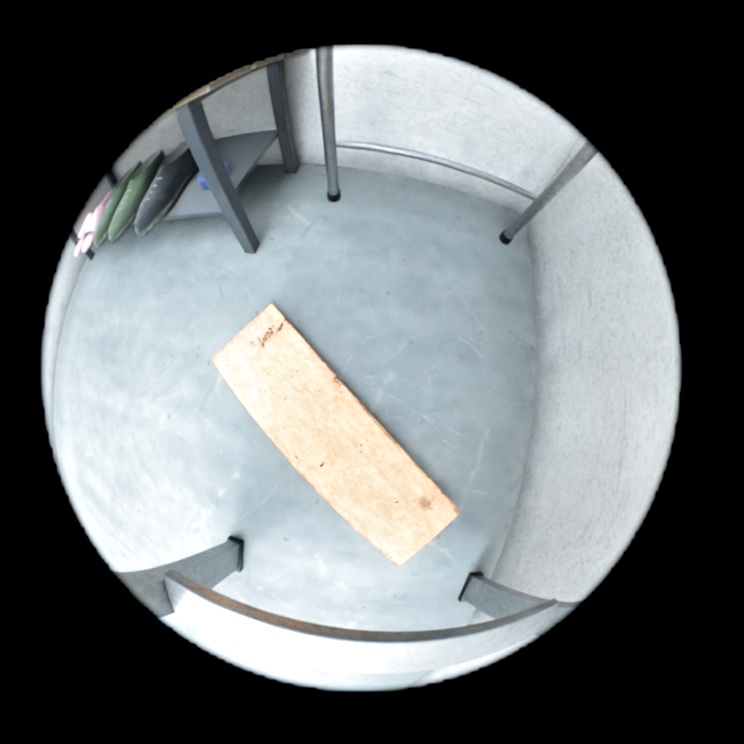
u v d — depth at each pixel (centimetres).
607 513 19.8
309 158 55.9
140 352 47.4
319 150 52.9
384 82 29.7
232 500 43.1
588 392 32.3
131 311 49.1
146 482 42.1
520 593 24.8
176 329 48.6
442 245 54.1
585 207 30.8
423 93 31.0
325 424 44.1
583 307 35.4
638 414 19.7
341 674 32.6
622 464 20.6
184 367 47.3
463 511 44.2
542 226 48.9
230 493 43.3
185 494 42.5
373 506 41.9
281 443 43.1
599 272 30.2
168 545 39.5
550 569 25.8
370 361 48.8
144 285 50.4
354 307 50.6
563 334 41.4
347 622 38.5
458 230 55.3
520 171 43.9
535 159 37.9
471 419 47.5
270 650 12.7
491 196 56.1
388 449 43.7
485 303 51.9
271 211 54.6
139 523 39.7
